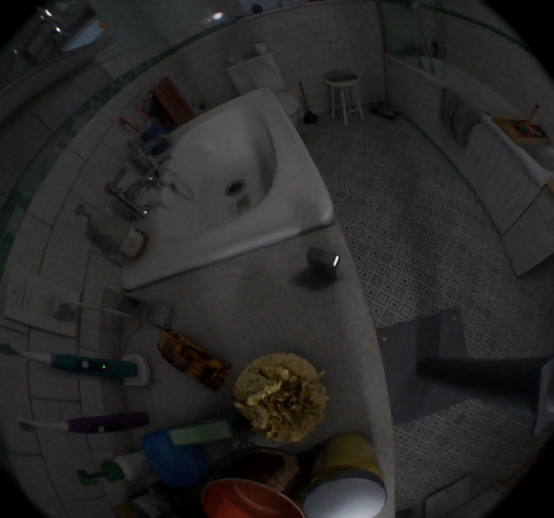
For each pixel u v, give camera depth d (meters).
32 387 0.133
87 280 0.319
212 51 1.028
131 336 0.341
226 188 0.597
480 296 0.723
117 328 0.347
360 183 1.245
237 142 0.651
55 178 0.262
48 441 0.103
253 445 0.204
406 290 0.918
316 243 0.288
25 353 0.116
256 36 0.963
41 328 0.188
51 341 0.204
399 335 0.842
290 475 0.136
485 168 0.713
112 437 0.216
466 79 0.712
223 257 0.326
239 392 0.200
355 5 0.642
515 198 0.533
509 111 0.475
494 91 0.511
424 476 0.440
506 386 0.163
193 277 0.339
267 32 0.937
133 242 0.377
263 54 1.027
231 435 0.169
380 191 1.174
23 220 0.189
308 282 0.271
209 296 0.314
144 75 0.602
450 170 1.030
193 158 0.642
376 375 0.197
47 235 0.242
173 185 0.524
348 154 1.372
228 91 1.388
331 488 0.087
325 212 0.290
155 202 0.470
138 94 0.564
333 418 0.192
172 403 0.262
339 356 0.222
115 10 0.295
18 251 0.176
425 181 1.081
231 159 0.652
